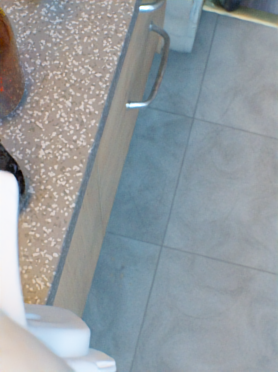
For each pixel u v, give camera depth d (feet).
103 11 2.070
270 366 4.655
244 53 5.444
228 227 4.973
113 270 4.849
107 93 1.981
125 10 2.074
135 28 3.364
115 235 4.932
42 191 1.879
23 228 1.844
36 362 0.512
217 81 5.355
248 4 5.599
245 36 5.496
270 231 4.971
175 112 5.258
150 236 4.936
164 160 5.128
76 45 2.029
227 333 4.724
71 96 1.974
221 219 4.991
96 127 1.945
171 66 5.386
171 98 5.295
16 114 1.952
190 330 4.725
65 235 1.842
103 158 3.378
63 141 1.928
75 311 3.791
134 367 4.633
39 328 1.087
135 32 3.405
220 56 5.429
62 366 0.547
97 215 3.730
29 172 1.896
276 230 4.975
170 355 4.665
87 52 2.022
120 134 3.891
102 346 4.673
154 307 4.771
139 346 4.680
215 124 5.234
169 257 4.890
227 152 5.162
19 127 1.939
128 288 4.810
